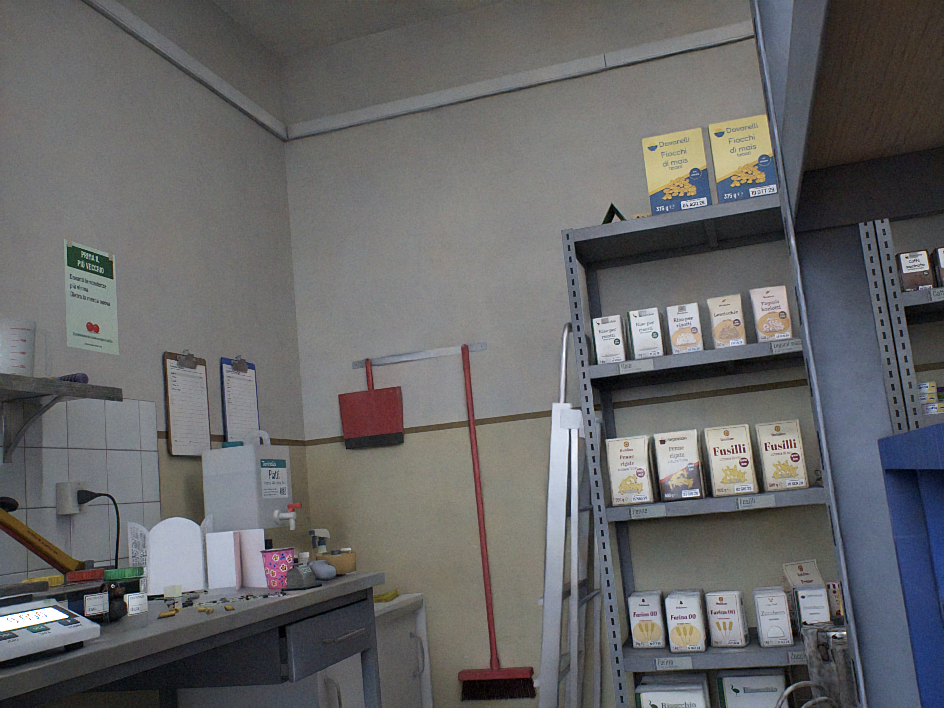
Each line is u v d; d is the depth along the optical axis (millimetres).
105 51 2785
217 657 2047
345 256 3730
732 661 2697
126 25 2865
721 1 3407
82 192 2595
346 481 3613
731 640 2783
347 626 2267
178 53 3126
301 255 3789
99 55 2754
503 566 3394
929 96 417
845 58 369
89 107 2676
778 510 3143
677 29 3443
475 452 3432
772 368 3185
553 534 2869
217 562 2460
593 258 3362
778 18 523
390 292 3654
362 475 3597
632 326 2930
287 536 3444
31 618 1393
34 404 2309
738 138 2902
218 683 2039
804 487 2818
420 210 3658
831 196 501
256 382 3380
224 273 3269
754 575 3140
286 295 3704
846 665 1754
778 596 2739
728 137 2911
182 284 3008
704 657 2721
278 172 3786
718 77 3377
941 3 331
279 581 2210
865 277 493
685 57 3421
